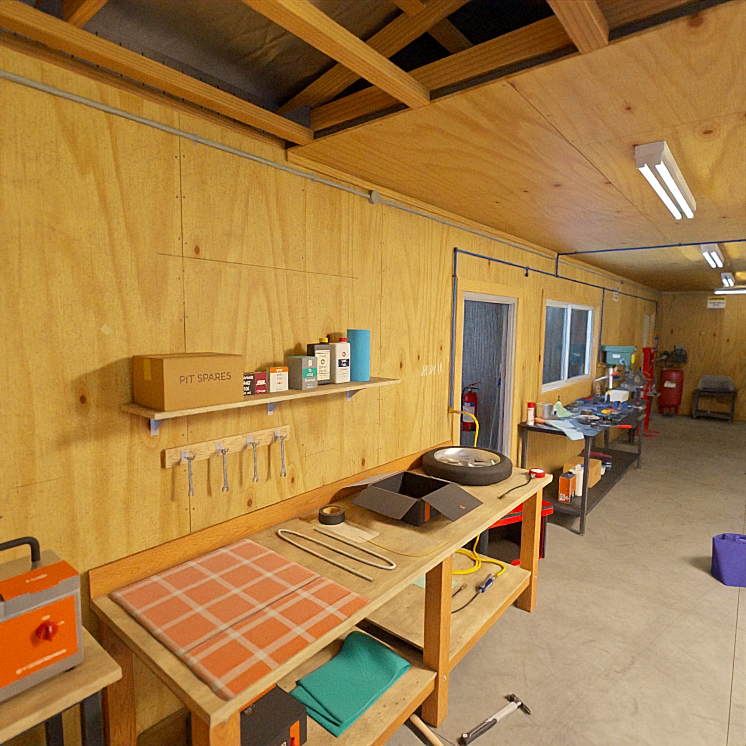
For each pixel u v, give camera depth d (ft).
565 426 13.949
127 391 5.415
